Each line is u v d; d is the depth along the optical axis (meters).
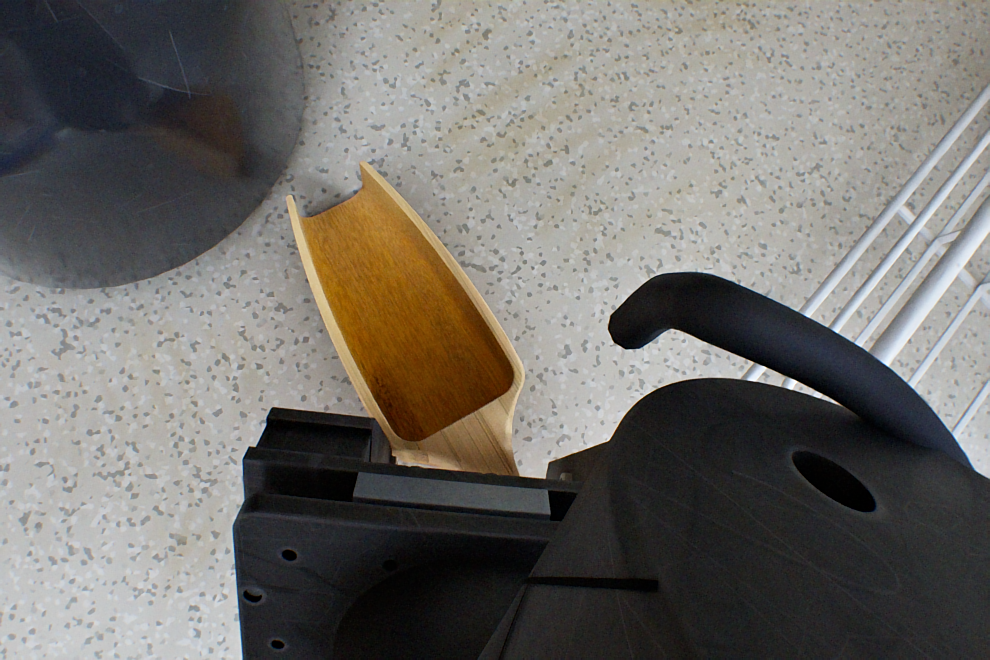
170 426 0.269
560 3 0.328
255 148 0.247
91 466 0.262
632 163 0.317
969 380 0.321
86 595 0.253
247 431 0.273
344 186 0.297
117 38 0.167
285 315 0.283
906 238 0.243
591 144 0.316
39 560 0.253
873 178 0.334
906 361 0.318
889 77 0.348
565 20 0.327
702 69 0.332
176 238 0.248
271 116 0.248
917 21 0.358
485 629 0.119
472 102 0.312
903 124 0.343
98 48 0.165
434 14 0.318
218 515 0.265
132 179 0.203
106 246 0.230
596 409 0.293
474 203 0.303
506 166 0.308
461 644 0.116
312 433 0.162
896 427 0.063
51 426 0.263
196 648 0.255
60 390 0.266
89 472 0.262
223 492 0.267
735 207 0.320
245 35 0.206
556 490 0.148
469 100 0.312
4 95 0.159
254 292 0.283
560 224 0.307
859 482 0.052
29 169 0.178
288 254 0.288
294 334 0.282
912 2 0.360
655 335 0.071
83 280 0.252
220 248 0.285
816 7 0.350
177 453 0.268
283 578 0.138
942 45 0.357
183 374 0.273
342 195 0.296
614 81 0.324
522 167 0.309
